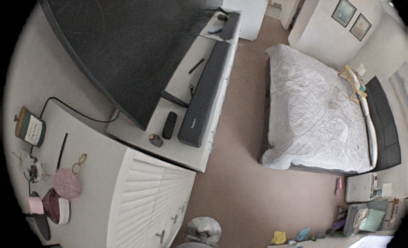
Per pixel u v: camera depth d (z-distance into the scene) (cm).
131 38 23.7
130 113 33.2
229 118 162.3
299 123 97.8
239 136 153.5
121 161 13.9
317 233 97.4
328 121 100.1
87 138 14.4
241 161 141.5
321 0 107.1
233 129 156.7
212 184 129.6
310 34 181.4
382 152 75.2
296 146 89.4
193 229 104.7
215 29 80.9
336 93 116.4
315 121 99.5
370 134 89.8
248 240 102.5
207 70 56.8
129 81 29.1
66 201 8.4
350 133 96.9
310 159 87.2
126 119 48.5
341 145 89.4
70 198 7.6
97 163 13.2
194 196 123.0
